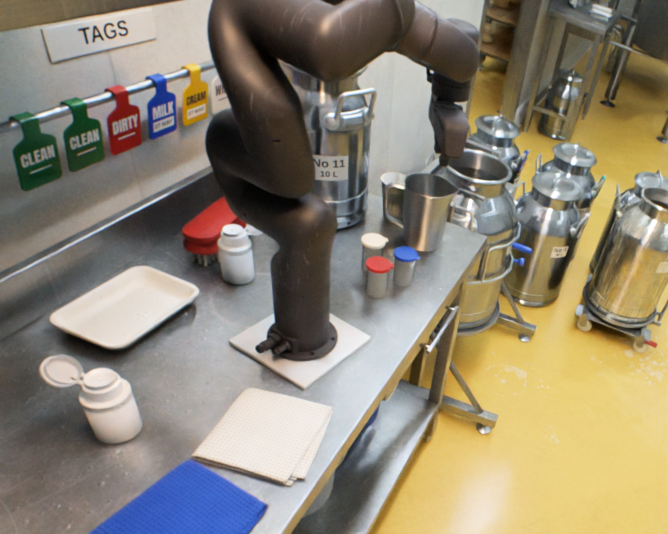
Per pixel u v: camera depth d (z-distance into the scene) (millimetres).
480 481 2006
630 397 2534
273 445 891
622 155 4692
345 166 1266
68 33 908
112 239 1054
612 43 5173
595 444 2275
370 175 2222
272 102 705
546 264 2652
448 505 1904
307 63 661
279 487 854
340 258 1296
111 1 585
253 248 1243
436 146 1204
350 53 679
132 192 1146
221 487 819
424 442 2066
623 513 2064
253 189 868
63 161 980
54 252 951
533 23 3918
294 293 944
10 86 856
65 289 995
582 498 2066
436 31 872
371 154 2162
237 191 867
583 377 2551
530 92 4656
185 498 795
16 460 783
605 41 4646
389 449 1725
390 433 1769
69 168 948
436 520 1852
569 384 2493
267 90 698
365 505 1571
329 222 885
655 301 2672
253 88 689
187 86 1112
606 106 5548
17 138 893
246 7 658
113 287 1032
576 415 2366
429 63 903
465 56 941
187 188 1192
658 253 2434
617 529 2007
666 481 2229
